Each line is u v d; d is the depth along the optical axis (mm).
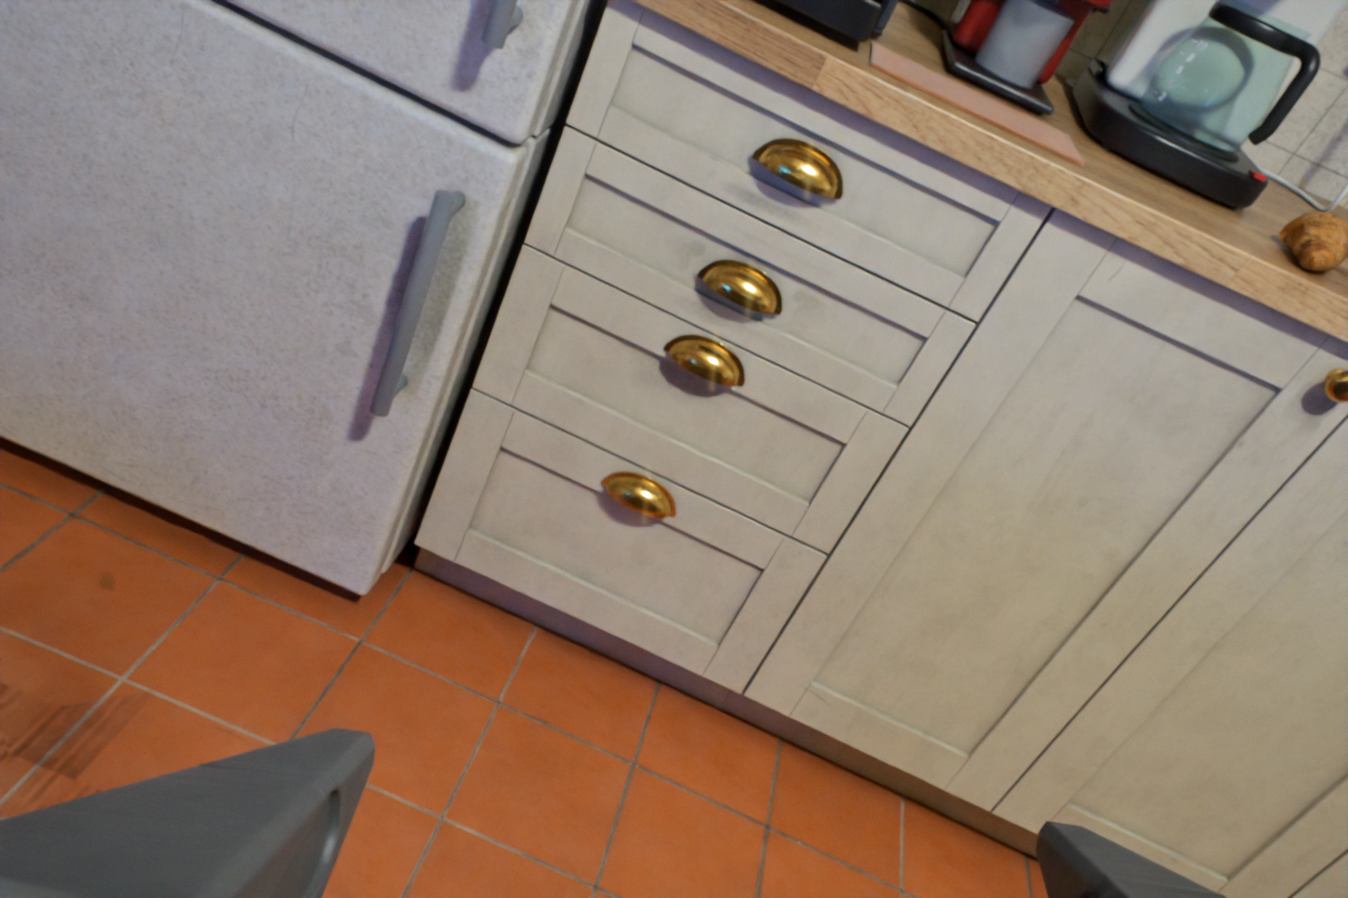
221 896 67
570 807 1413
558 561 1506
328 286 1273
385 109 1160
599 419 1376
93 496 1513
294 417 1371
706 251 1253
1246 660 1379
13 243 1324
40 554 1407
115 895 64
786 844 1508
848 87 1114
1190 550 1313
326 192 1218
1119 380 1237
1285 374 1194
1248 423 1235
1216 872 1548
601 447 1403
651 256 1268
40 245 1319
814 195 1200
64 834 72
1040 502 1327
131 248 1298
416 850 1284
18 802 1160
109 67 1196
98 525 1478
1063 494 1317
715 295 1276
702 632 1519
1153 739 1462
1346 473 1234
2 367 1416
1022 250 1180
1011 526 1350
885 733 1533
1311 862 1499
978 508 1346
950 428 1294
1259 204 1395
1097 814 1540
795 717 1550
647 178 1217
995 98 1277
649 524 1449
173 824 75
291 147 1200
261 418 1381
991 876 1616
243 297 1302
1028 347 1230
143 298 1328
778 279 1253
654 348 1315
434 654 1524
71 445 1457
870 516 1371
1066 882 94
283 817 79
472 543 1509
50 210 1294
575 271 1286
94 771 1213
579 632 1641
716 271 1240
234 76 1174
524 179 1241
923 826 1640
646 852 1406
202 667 1366
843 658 1495
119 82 1202
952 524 1364
